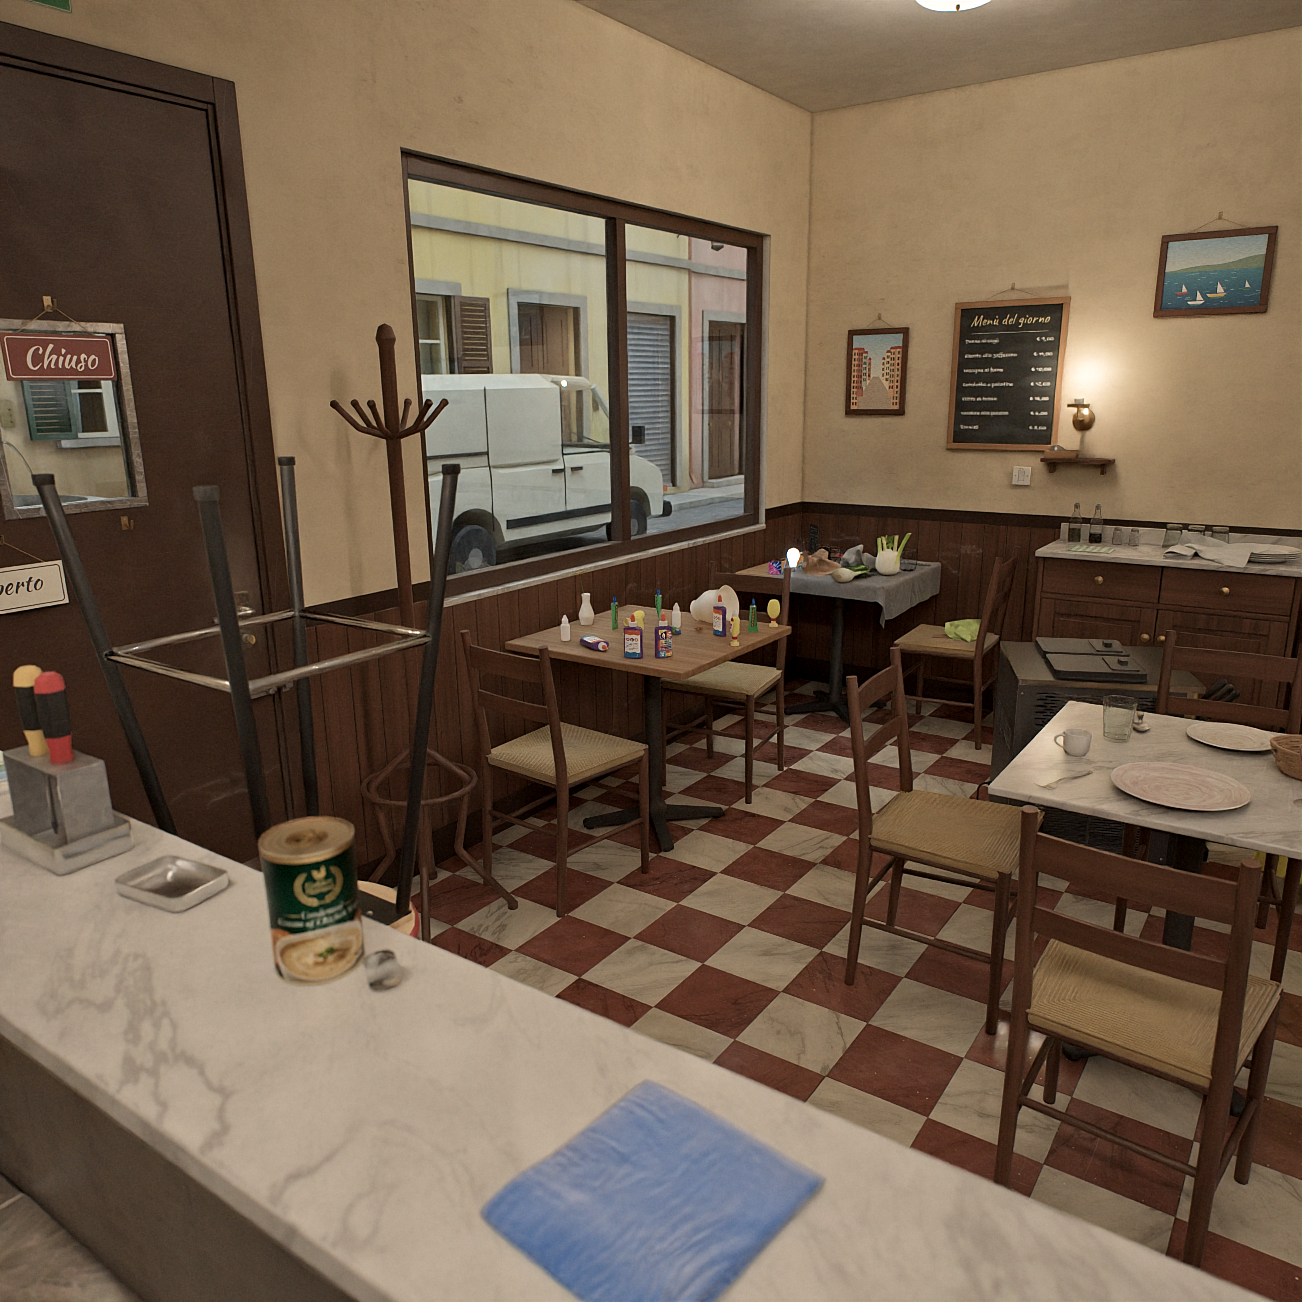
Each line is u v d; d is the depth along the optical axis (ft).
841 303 16.632
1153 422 14.397
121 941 3.128
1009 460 15.646
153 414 8.108
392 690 10.594
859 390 16.736
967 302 15.435
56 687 3.544
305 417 9.270
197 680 4.190
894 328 16.164
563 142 11.580
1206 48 13.101
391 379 8.964
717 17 11.965
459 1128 2.316
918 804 9.281
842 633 16.358
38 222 7.231
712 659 10.793
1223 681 11.508
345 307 9.463
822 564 15.680
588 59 11.734
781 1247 1.985
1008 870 7.996
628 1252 1.947
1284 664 9.412
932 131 15.239
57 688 3.547
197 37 7.982
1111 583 13.878
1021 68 14.051
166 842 3.815
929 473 16.411
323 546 9.629
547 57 11.183
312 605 9.619
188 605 8.577
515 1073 2.500
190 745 8.772
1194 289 13.723
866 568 15.217
